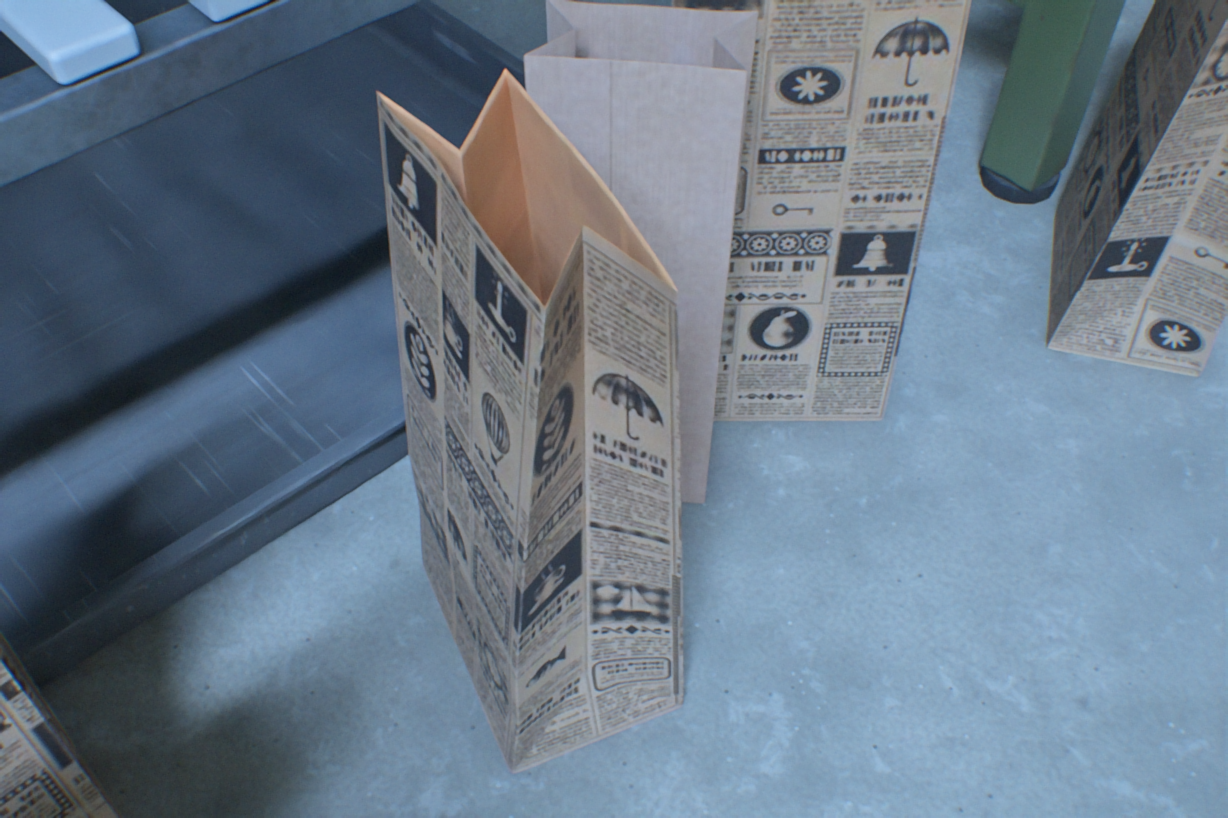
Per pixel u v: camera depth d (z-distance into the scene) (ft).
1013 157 2.535
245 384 2.240
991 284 2.435
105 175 2.629
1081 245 2.263
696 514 2.069
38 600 1.942
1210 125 1.966
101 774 1.768
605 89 1.509
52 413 2.194
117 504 2.064
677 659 1.724
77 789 1.430
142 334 2.322
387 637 1.915
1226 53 1.849
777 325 2.045
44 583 1.963
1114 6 2.289
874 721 1.825
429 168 1.300
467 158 1.329
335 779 1.764
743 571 1.996
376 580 1.983
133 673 1.874
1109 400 2.237
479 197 1.397
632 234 1.226
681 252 1.684
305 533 2.042
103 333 2.324
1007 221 2.558
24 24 1.257
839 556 2.015
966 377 2.273
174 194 2.589
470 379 1.383
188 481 2.096
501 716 1.739
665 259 1.696
